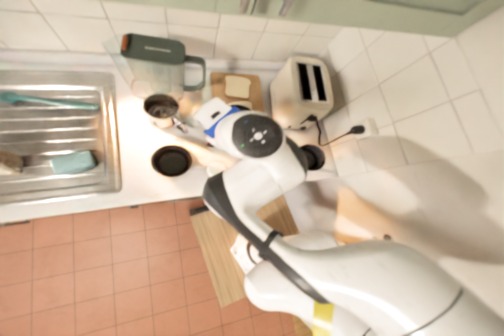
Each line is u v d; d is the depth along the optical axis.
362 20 0.392
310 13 0.359
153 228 1.483
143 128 0.757
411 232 0.646
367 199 0.788
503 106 0.432
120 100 0.761
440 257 0.579
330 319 0.374
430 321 0.196
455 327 0.187
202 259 1.511
